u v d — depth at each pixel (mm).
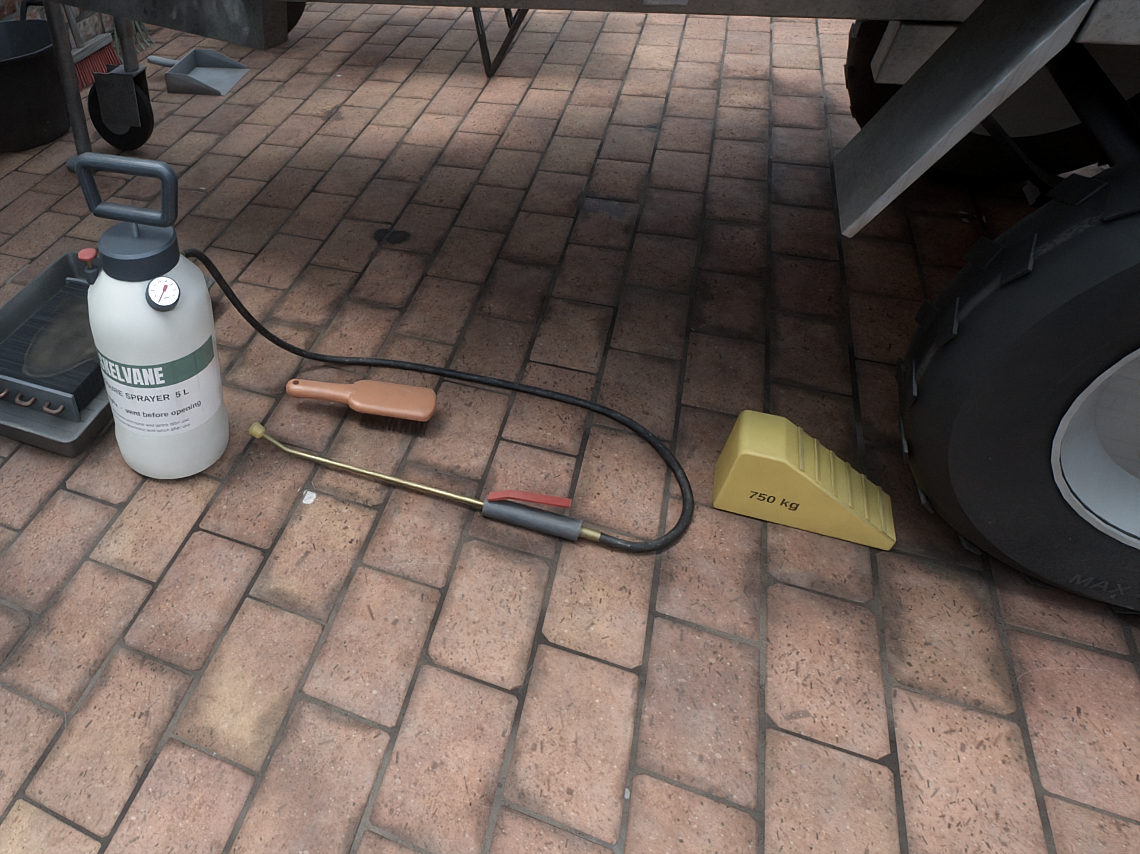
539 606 977
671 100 2059
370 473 1146
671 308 1399
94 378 1342
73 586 1068
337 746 871
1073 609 908
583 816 794
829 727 835
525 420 1224
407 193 1814
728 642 918
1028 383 769
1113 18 581
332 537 1089
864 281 1404
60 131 2259
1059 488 823
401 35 2656
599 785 814
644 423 1195
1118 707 823
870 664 882
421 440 1212
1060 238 720
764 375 1251
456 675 920
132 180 2007
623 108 2049
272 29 1121
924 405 849
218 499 1162
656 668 903
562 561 1023
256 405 1312
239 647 974
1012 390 780
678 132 1915
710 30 2412
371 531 1093
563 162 1856
